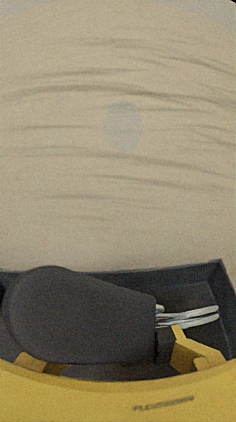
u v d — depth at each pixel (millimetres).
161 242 326
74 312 56
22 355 55
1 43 89
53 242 315
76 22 89
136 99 172
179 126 193
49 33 97
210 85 146
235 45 77
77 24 92
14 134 190
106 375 197
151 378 187
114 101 174
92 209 274
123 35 108
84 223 291
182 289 315
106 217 285
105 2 60
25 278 50
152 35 105
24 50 110
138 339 69
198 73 137
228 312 234
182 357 61
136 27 97
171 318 97
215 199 267
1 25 60
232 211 284
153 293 315
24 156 213
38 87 153
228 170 231
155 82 155
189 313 93
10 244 316
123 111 183
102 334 59
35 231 297
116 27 99
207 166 229
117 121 191
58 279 58
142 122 193
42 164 223
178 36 99
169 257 355
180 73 142
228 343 208
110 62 138
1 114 168
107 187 252
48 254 335
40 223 287
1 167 218
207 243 336
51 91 160
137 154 221
